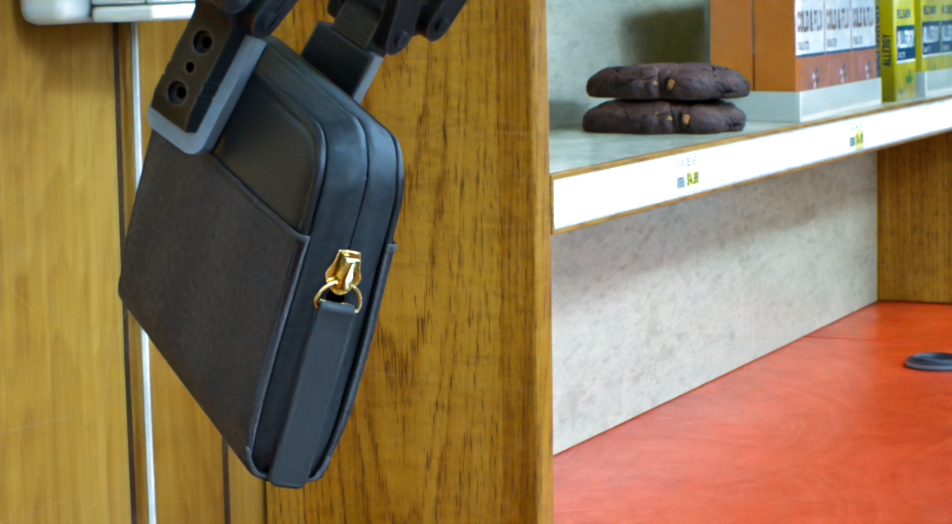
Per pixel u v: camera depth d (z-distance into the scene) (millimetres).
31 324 1123
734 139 1480
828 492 1514
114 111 1173
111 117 1171
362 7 689
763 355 2060
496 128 1217
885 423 1737
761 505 1484
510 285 1228
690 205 1871
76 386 1159
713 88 1543
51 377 1140
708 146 1437
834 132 1672
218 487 1282
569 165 1310
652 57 1783
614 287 1738
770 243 2056
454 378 1252
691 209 1874
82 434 1166
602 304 1719
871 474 1563
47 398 1138
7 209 1101
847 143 1703
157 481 1229
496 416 1244
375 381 1276
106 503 1188
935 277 2342
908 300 2360
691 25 1855
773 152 1549
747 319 2011
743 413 1794
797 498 1500
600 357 1722
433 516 1272
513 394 1237
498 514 1252
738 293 1986
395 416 1273
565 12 1633
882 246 2364
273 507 1320
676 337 1859
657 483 1559
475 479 1256
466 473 1258
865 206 2321
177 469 1245
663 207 1818
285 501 1316
